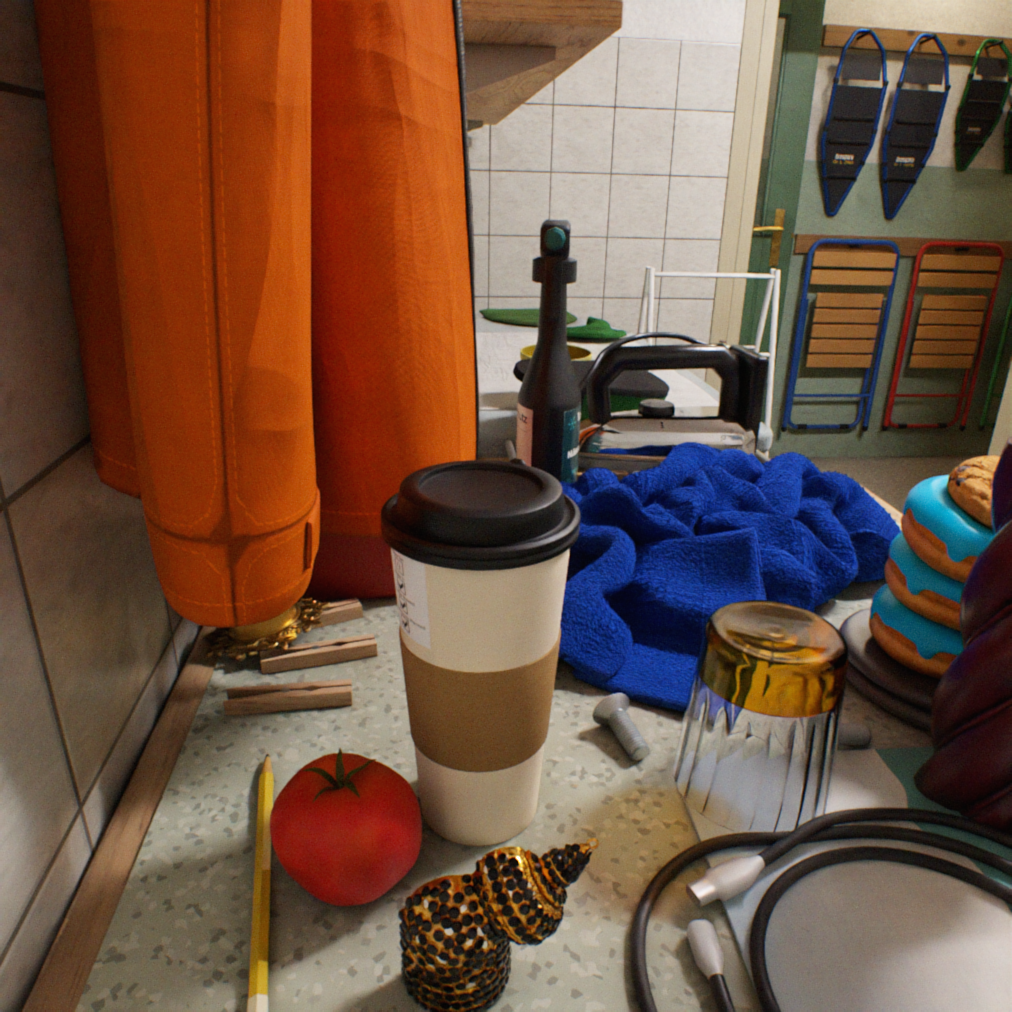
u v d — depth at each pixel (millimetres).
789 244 3207
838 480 653
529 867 279
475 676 319
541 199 1935
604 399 870
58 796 334
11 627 300
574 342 1553
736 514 598
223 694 468
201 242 250
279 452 300
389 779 329
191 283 255
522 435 700
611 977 304
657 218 1982
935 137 3166
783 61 2950
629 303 2058
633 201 1960
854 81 3121
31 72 320
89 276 341
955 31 3085
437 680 325
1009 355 3654
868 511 628
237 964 305
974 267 3394
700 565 549
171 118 233
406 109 360
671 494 622
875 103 3082
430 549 296
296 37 252
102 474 364
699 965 303
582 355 1121
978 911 330
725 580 535
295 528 326
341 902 318
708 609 514
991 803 372
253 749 423
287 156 261
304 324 298
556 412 675
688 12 1808
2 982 283
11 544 302
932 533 429
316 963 306
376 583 571
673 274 1786
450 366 403
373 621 550
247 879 343
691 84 1869
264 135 247
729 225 2004
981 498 421
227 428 281
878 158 3247
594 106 1866
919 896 338
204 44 225
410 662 334
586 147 1900
